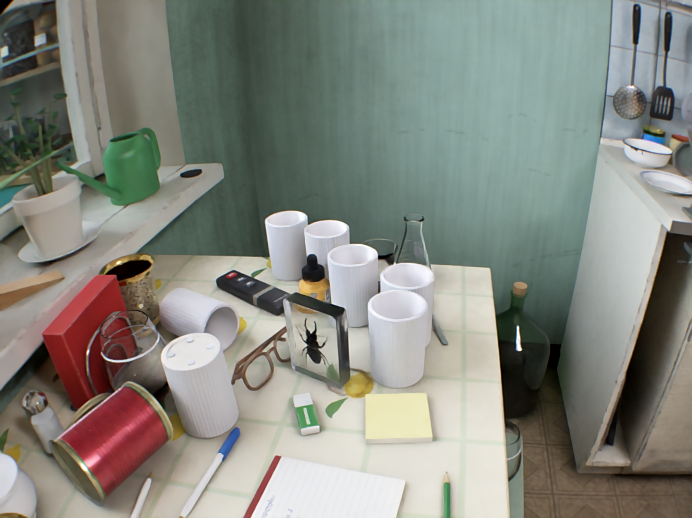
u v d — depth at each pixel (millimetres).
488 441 569
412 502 503
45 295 634
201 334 573
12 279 684
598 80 1257
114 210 902
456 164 1478
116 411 495
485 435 577
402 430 577
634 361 1394
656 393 1213
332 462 549
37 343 589
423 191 1543
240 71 1367
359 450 563
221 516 487
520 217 1542
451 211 1567
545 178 1457
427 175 1511
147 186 938
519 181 1476
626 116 1244
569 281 1641
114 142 867
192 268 941
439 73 1327
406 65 1327
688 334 1053
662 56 1161
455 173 1494
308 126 1471
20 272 702
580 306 1558
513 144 1414
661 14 1086
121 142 871
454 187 1520
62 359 560
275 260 870
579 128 1350
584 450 1385
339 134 1474
